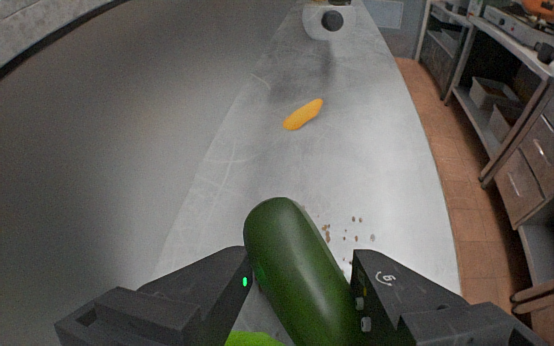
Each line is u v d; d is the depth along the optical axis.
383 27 2.013
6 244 0.057
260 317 0.135
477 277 0.807
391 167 0.199
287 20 0.532
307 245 0.113
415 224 0.161
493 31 0.854
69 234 0.091
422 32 1.916
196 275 0.092
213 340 0.068
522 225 0.725
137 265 0.144
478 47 1.213
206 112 0.229
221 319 0.077
